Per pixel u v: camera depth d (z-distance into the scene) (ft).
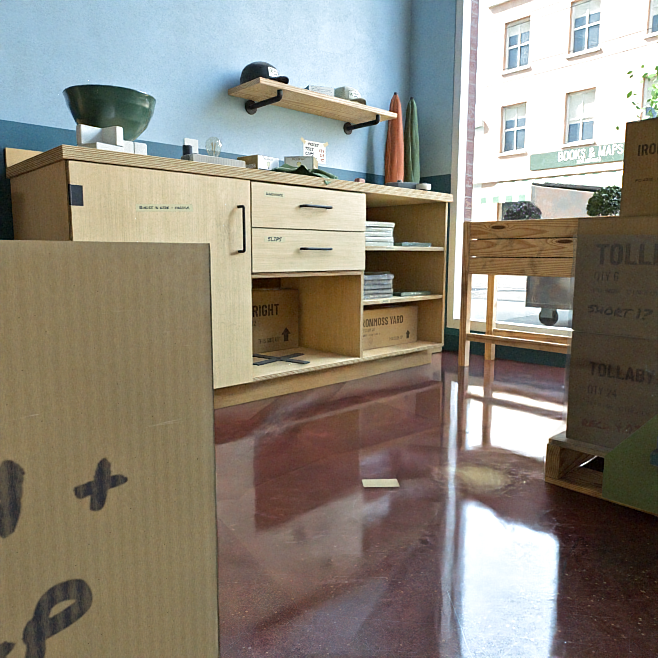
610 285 4.359
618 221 4.279
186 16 8.053
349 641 2.818
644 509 4.054
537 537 3.859
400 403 7.299
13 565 0.997
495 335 10.190
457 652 2.743
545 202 14.461
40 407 1.002
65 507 1.046
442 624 2.950
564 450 4.738
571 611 3.061
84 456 1.060
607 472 4.223
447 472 5.001
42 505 1.020
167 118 8.007
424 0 11.055
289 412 6.869
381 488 4.655
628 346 4.308
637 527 4.005
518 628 2.920
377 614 3.029
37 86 6.832
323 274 7.716
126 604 1.142
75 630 1.079
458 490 4.621
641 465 4.042
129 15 7.502
